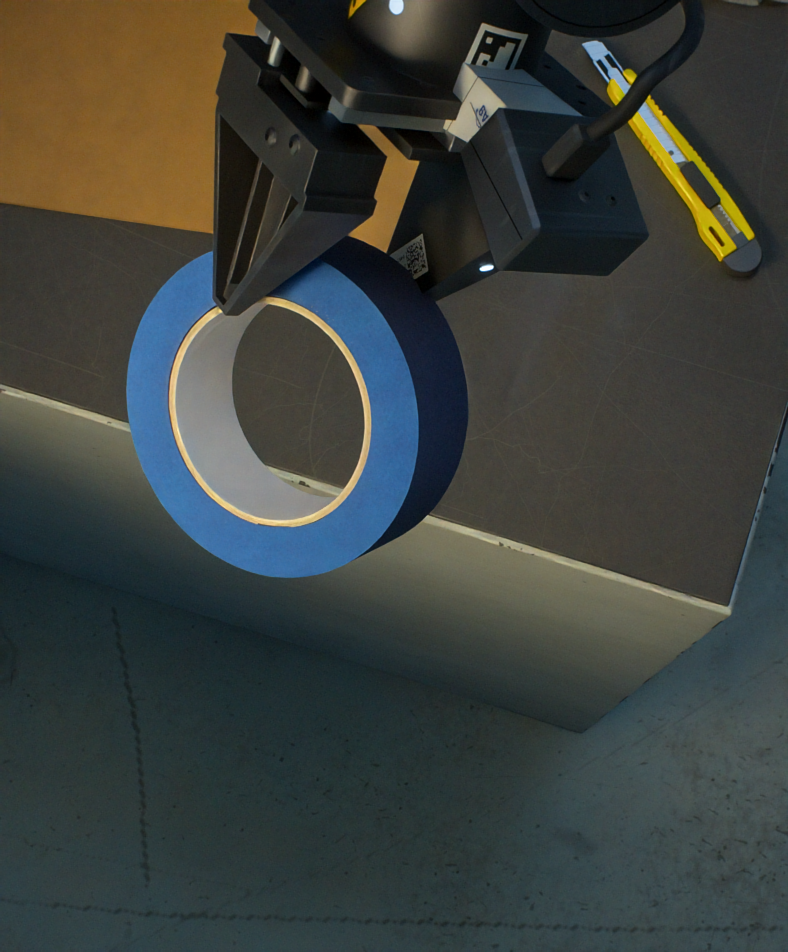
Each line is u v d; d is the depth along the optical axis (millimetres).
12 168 1099
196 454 740
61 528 1635
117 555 1705
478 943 2007
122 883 2018
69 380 1081
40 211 1097
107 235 1095
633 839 2024
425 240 714
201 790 2033
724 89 1109
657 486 1070
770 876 2018
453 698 2049
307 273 697
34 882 2018
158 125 1103
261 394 1080
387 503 701
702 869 2019
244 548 733
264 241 684
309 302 699
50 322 1087
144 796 2033
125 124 1103
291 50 630
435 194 708
